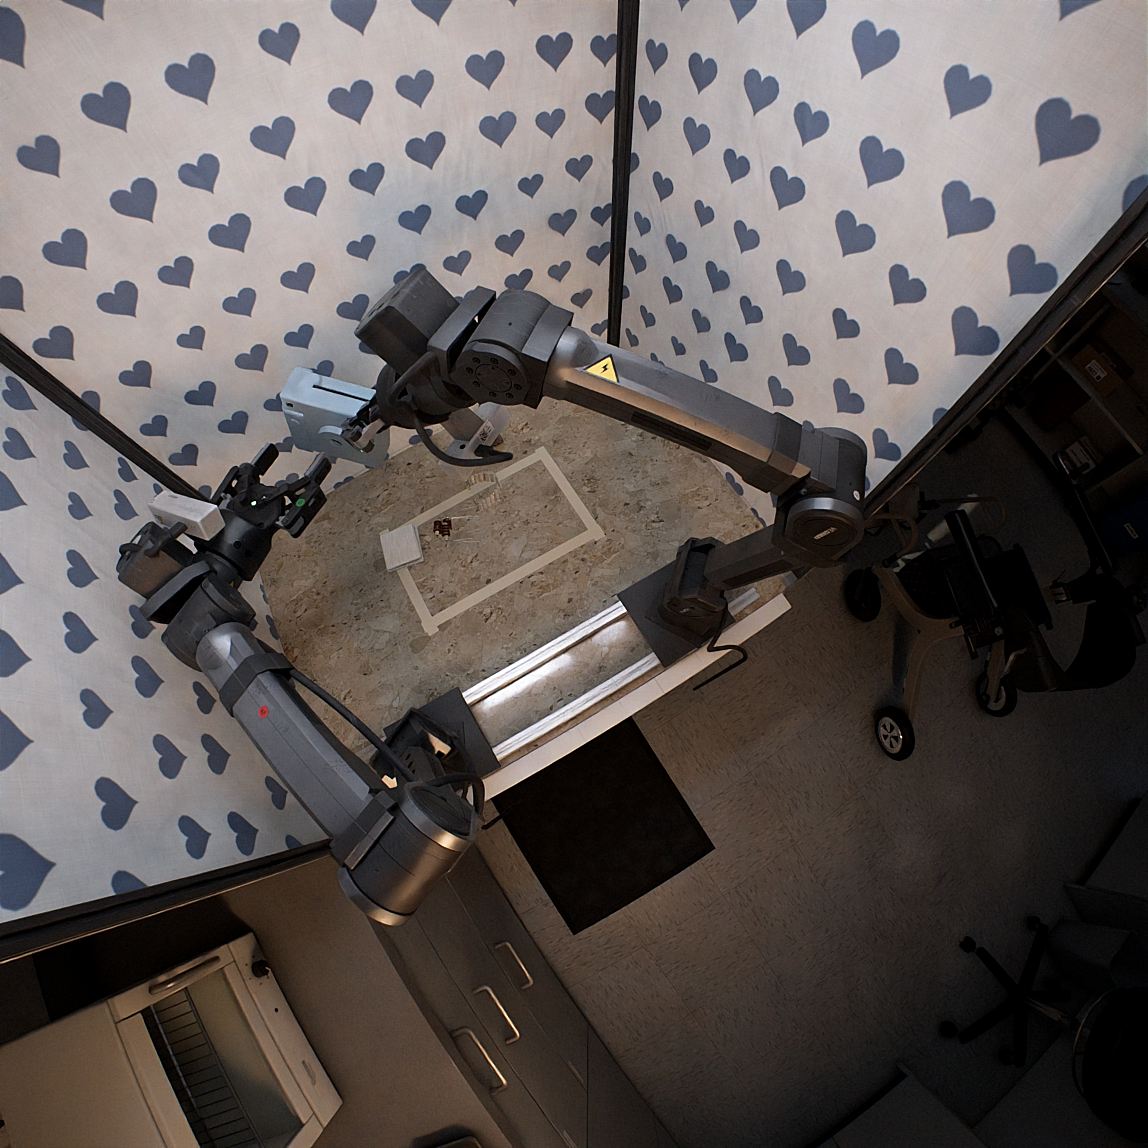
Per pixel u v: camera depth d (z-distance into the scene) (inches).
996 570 46.64
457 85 15.33
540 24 14.27
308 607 30.72
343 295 21.76
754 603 30.47
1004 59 7.03
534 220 23.87
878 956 49.43
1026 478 75.42
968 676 62.63
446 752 20.61
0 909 6.36
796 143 13.89
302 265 19.03
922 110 9.56
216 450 24.55
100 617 14.40
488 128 17.80
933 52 8.21
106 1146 10.21
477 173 19.70
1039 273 9.66
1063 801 54.64
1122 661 33.67
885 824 55.93
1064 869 50.89
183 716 16.84
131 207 12.29
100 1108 10.82
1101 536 39.00
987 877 51.88
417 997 22.69
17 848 7.49
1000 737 59.04
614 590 30.90
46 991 17.47
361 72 13.08
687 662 29.35
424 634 30.03
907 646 64.64
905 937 50.04
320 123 14.01
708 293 24.11
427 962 27.59
